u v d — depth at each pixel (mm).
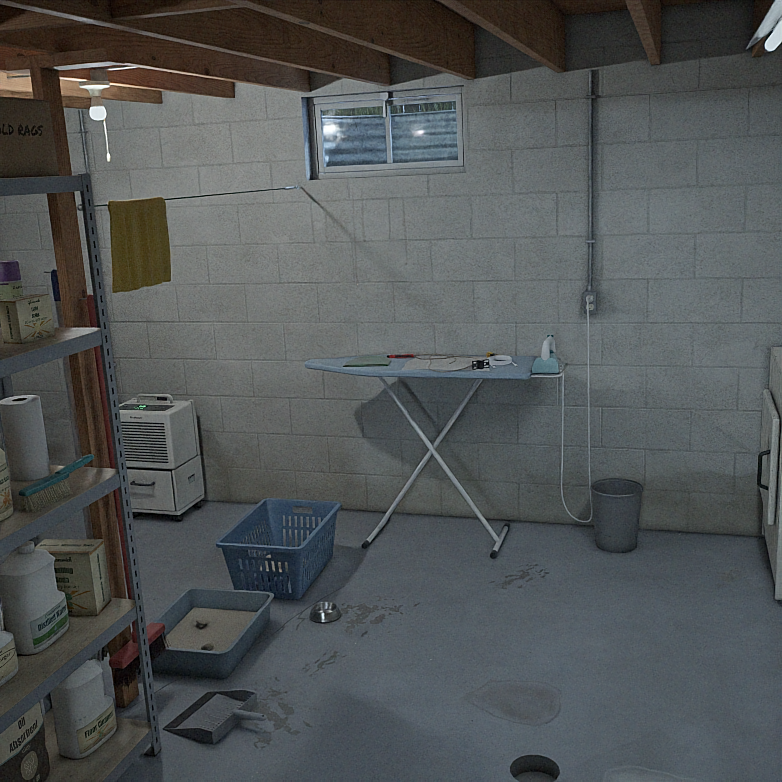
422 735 2962
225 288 4850
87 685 2750
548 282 4346
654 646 3425
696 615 3638
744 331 4142
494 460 4642
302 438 4932
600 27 4012
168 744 2982
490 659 3393
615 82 4048
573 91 4108
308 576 4022
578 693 3150
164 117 4716
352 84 4391
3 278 2573
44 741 2668
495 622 3663
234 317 4876
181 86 4093
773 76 3863
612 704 3077
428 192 4410
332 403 4830
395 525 4703
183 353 5020
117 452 2684
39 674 2432
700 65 3933
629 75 4025
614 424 4418
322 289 4691
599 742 2881
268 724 3063
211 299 4890
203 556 4441
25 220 5110
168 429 4743
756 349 4146
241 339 4896
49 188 2372
